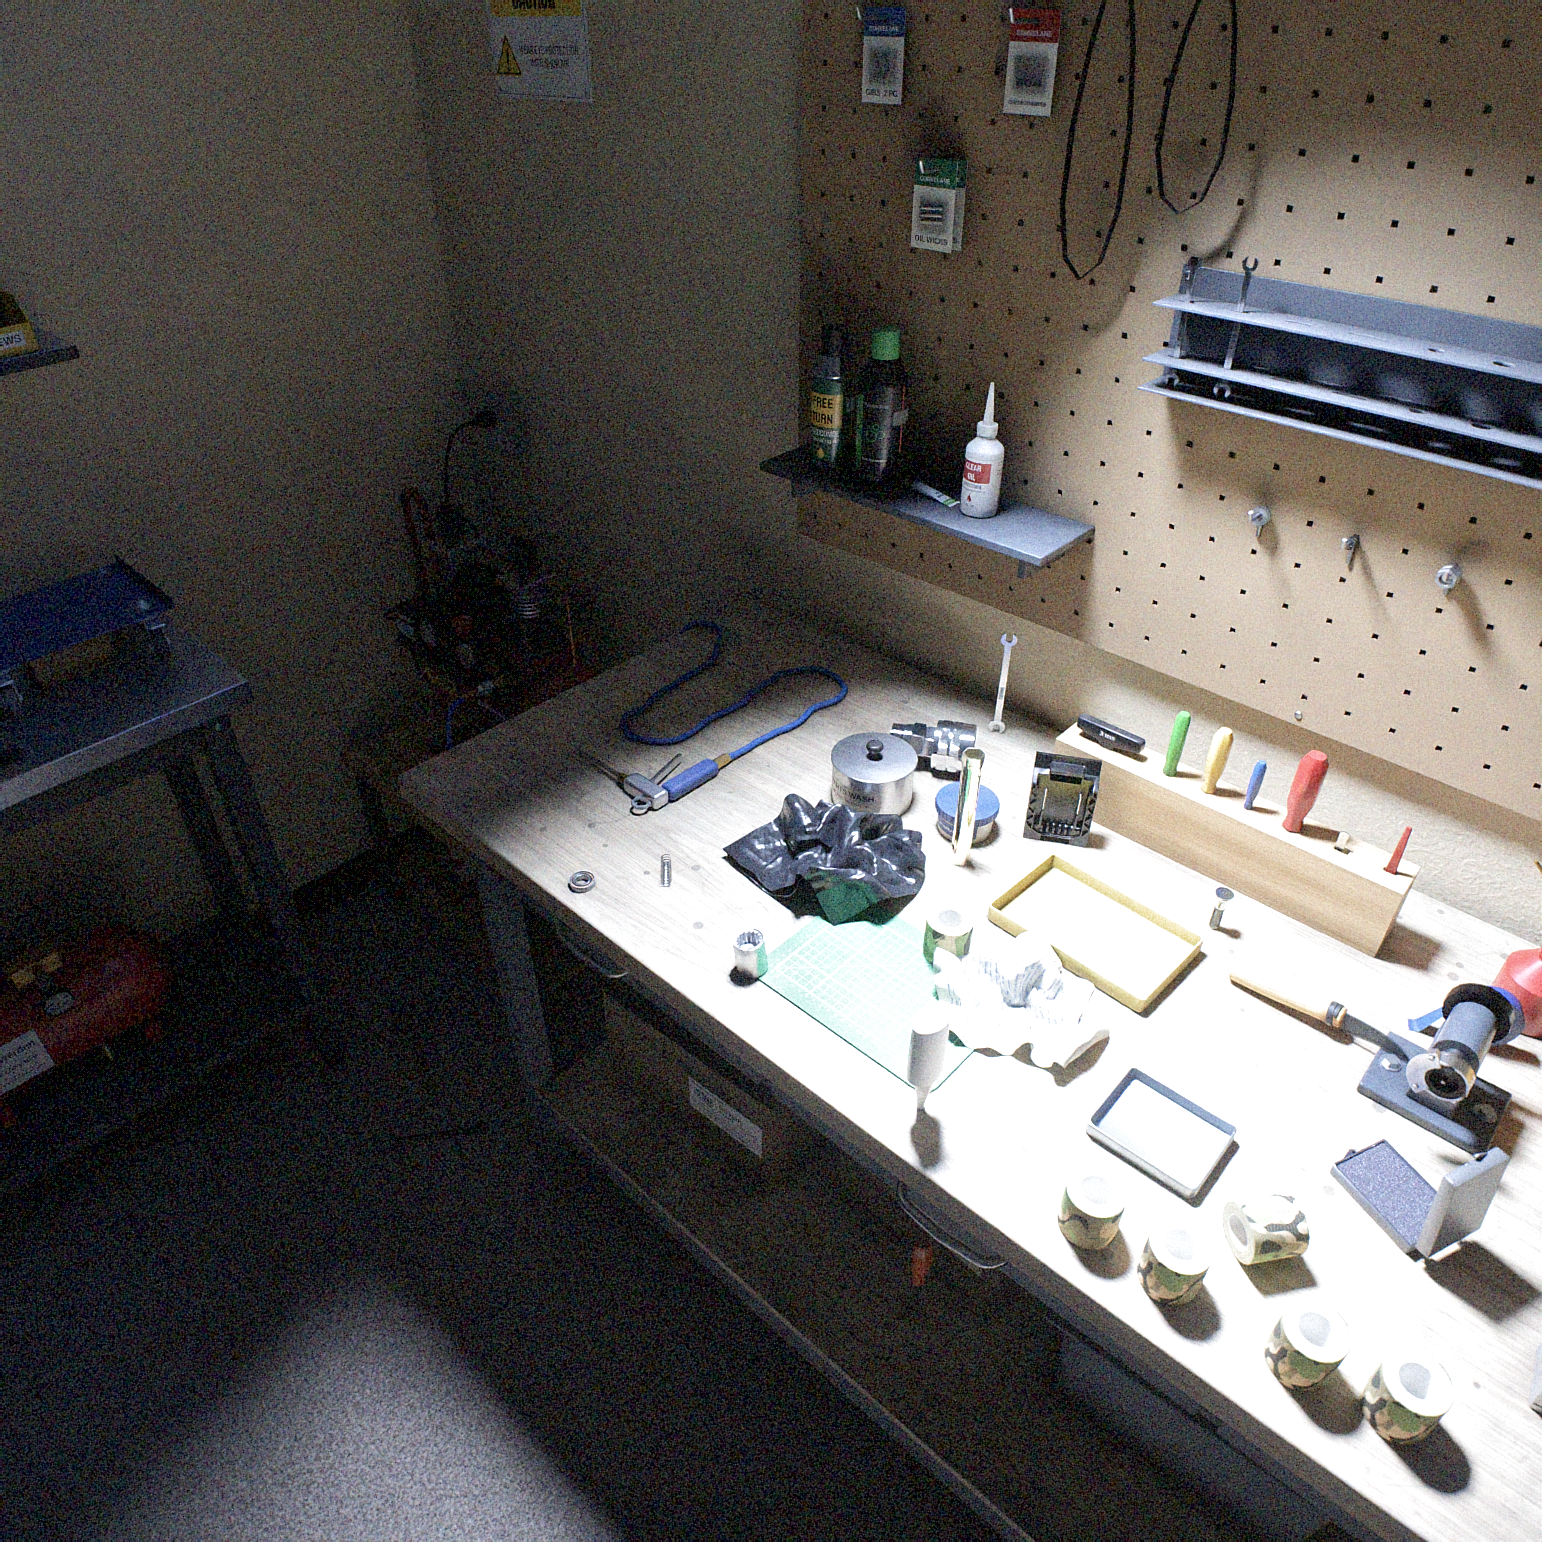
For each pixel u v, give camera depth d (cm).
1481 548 105.8
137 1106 186.3
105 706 160.5
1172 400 121.4
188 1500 152.5
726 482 182.2
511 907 160.1
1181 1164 97.0
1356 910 116.6
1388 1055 104.4
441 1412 163.4
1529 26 85.4
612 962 137.1
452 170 196.3
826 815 129.6
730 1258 158.5
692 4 144.5
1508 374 92.6
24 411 168.6
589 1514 152.0
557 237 184.5
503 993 171.9
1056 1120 101.3
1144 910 122.1
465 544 207.0
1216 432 119.5
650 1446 159.6
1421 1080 95.2
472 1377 167.7
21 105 151.8
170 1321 174.3
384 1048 220.9
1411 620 113.6
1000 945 119.8
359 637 231.6
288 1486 154.4
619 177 168.2
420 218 203.7
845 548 166.8
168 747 165.5
